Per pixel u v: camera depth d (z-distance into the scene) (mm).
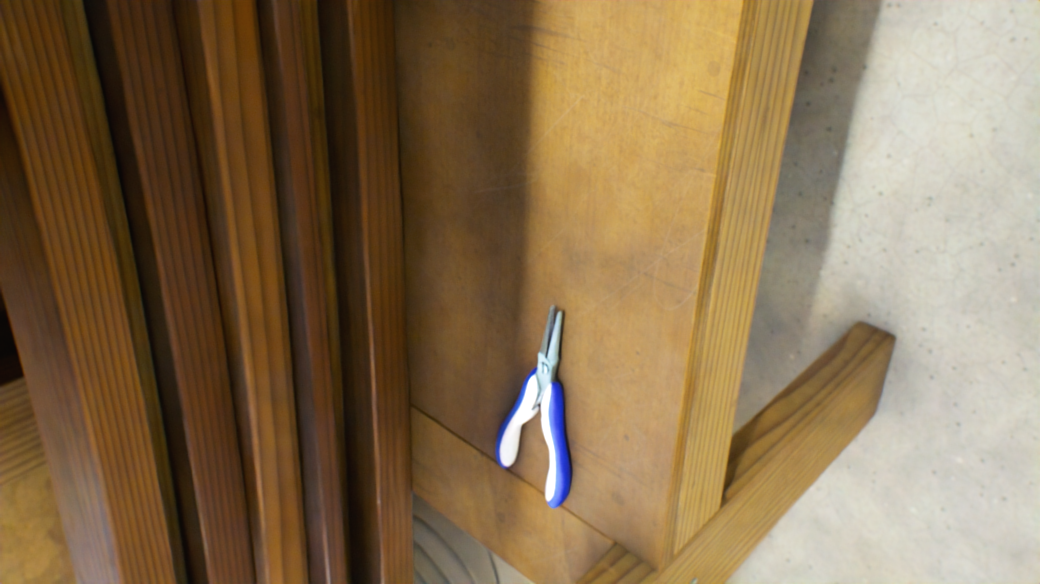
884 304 884
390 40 617
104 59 535
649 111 500
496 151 591
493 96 577
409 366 742
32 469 808
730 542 711
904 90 808
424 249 677
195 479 663
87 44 532
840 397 809
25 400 781
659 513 599
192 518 687
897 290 870
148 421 626
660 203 515
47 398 626
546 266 595
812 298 932
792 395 796
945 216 819
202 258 605
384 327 704
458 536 1033
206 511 680
